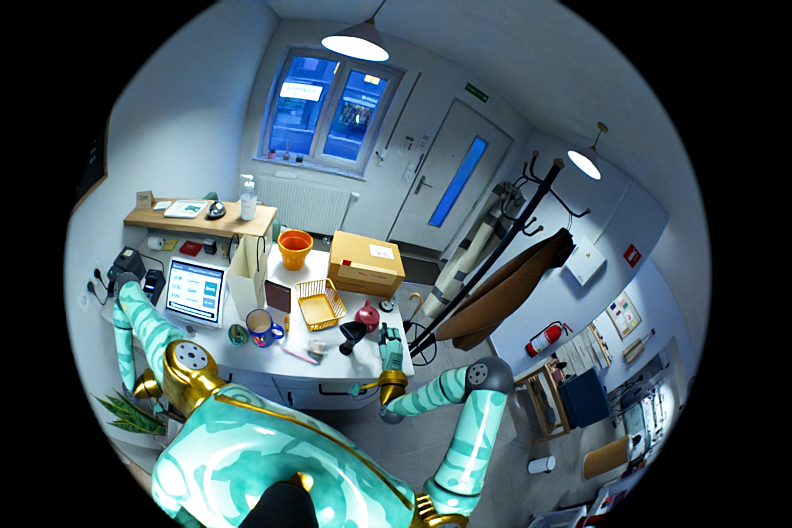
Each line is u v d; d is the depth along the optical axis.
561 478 0.876
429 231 2.736
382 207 2.324
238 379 0.526
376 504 0.096
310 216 2.093
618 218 0.876
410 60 1.118
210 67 0.349
